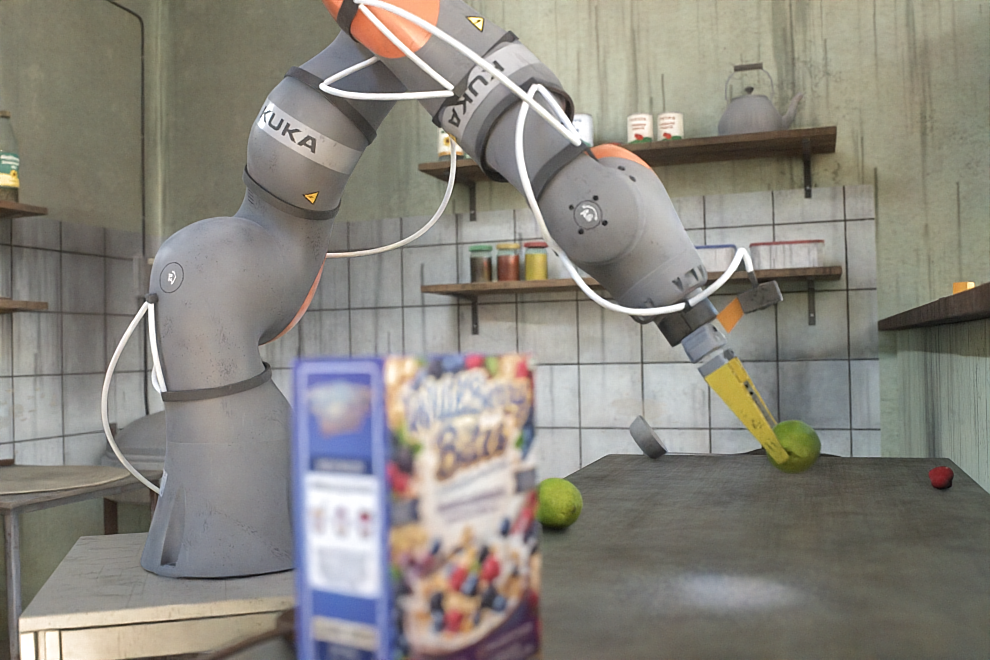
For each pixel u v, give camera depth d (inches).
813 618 26.25
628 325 111.71
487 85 39.64
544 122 38.47
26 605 109.81
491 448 19.66
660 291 38.13
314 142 43.29
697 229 109.07
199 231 44.55
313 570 17.63
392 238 122.25
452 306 119.33
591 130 108.23
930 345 71.48
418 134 121.50
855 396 103.05
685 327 38.53
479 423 19.28
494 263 117.48
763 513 42.89
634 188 37.22
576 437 113.72
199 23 133.32
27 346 111.00
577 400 113.73
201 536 43.19
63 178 117.50
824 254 104.29
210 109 132.47
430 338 120.31
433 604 17.72
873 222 102.57
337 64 44.39
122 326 126.81
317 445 17.57
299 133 43.09
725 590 29.52
